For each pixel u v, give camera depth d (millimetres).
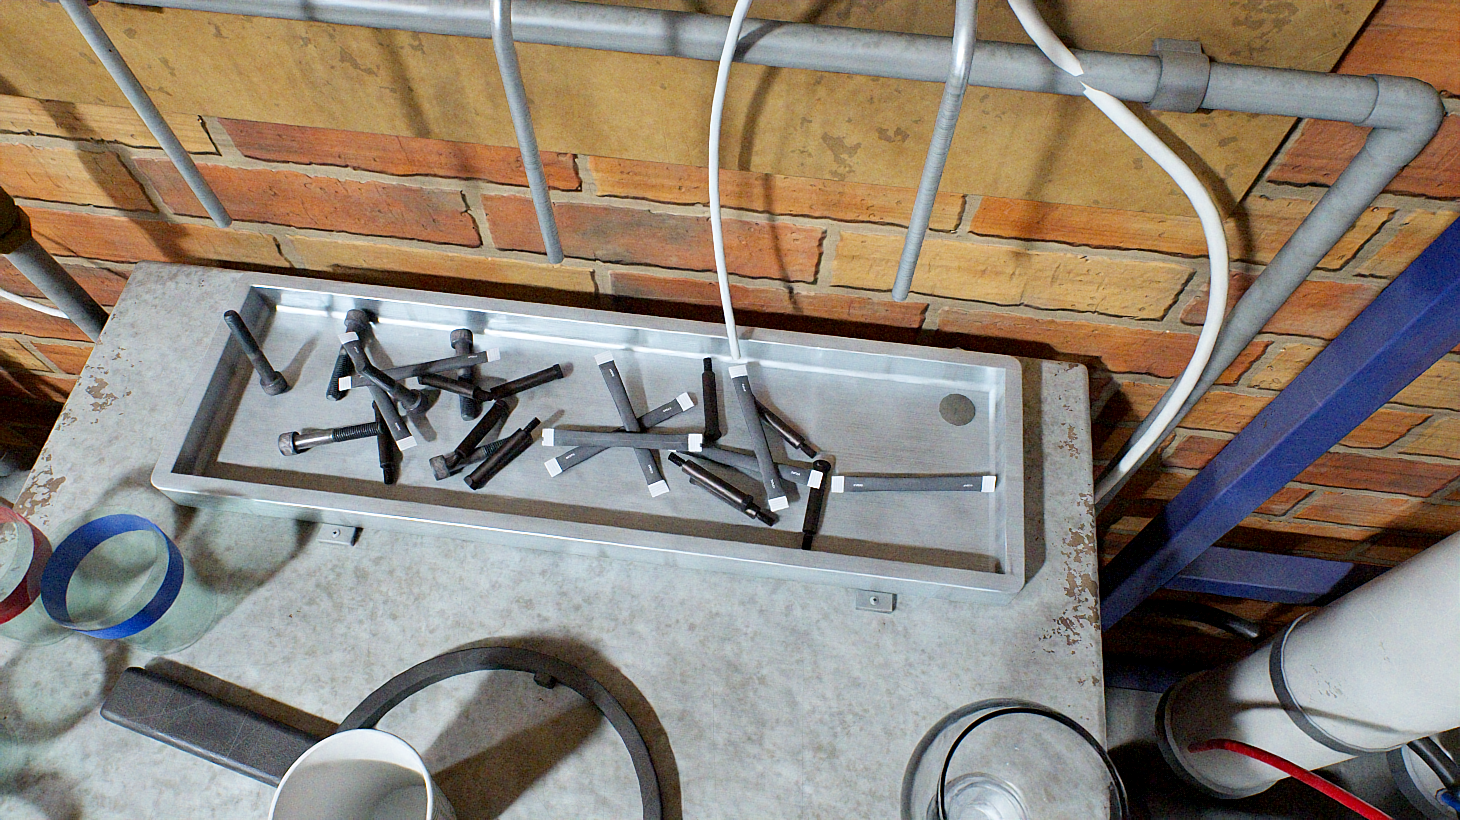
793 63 497
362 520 655
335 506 644
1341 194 534
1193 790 1222
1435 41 498
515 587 655
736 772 601
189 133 681
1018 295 724
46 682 623
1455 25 489
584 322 714
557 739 609
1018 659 635
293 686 623
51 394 1104
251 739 592
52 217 793
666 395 714
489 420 688
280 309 745
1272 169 586
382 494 676
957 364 700
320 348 730
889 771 602
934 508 675
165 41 580
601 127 597
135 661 630
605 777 599
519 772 600
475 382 718
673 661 633
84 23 412
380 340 734
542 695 622
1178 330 737
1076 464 701
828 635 641
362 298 723
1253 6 471
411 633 640
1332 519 978
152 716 598
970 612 649
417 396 697
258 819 586
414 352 729
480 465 673
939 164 421
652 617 646
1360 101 476
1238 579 925
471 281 798
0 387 1104
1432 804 1081
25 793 592
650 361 727
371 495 675
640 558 651
